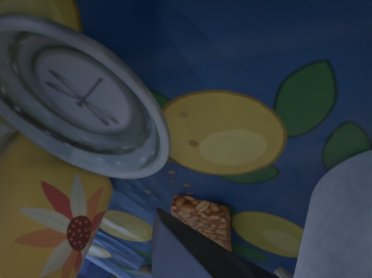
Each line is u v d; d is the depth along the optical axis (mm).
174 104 165
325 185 179
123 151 191
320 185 186
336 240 152
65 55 139
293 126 159
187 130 181
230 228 271
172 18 123
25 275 191
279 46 123
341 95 136
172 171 220
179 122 177
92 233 238
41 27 112
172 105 166
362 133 152
